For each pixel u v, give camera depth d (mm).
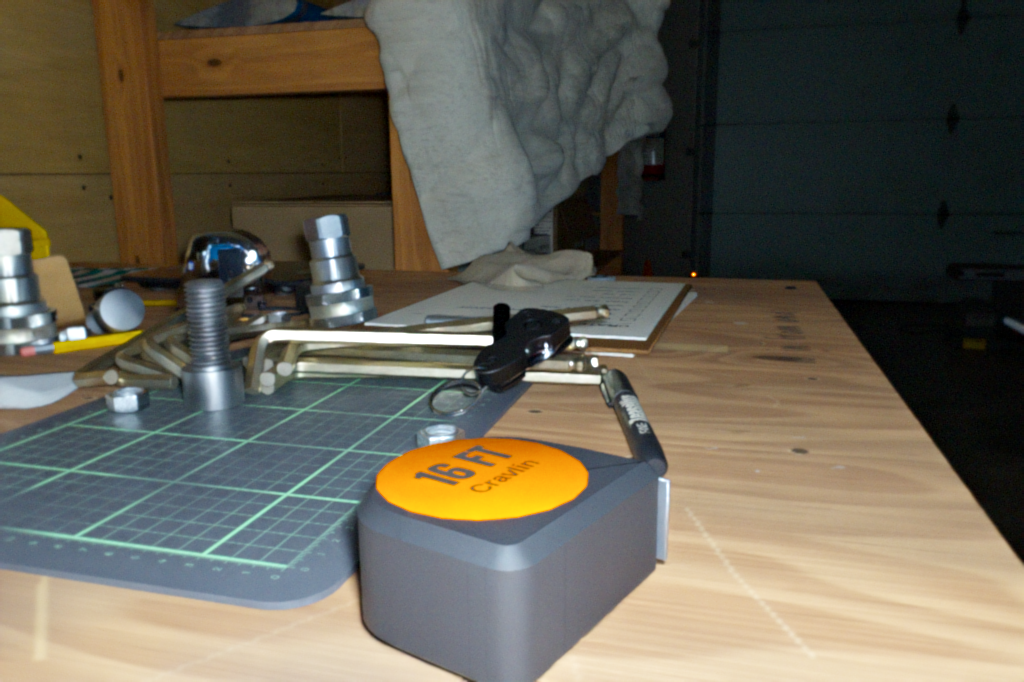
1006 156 4511
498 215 1095
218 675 195
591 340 546
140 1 1230
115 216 1385
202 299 398
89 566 245
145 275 839
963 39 4452
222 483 310
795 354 530
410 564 187
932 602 225
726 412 404
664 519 230
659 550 233
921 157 4627
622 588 214
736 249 5008
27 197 1211
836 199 4795
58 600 231
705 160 4950
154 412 404
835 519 279
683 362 511
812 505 291
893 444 355
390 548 190
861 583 236
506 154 1093
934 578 239
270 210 1379
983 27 4415
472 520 188
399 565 189
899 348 3634
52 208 1256
